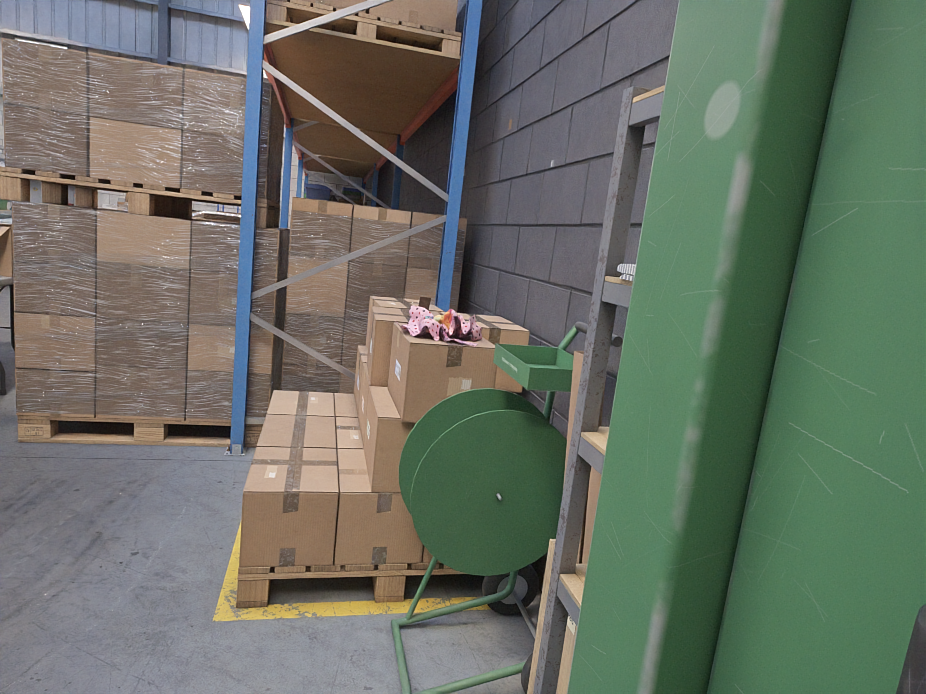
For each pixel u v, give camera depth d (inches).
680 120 7.07
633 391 7.68
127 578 79.40
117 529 90.93
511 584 77.76
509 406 72.10
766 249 6.21
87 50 394.59
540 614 58.97
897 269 5.04
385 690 65.07
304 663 67.69
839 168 5.68
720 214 6.24
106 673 63.18
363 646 71.49
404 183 272.74
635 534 7.41
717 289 6.25
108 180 118.23
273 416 102.20
